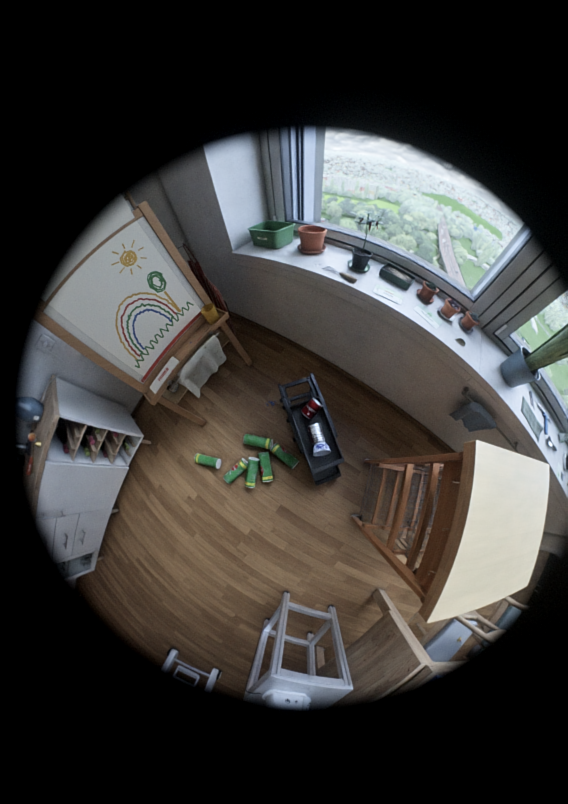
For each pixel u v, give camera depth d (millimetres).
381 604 699
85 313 277
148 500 982
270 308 1030
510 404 462
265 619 777
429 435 1125
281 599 836
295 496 1032
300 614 799
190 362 701
